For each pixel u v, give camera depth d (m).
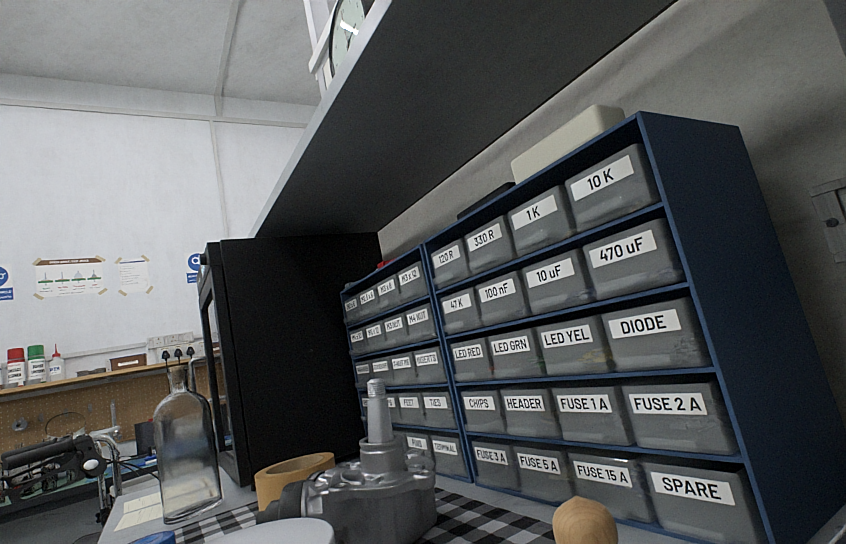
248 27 2.654
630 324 0.337
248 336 0.757
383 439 0.411
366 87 0.477
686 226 0.309
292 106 3.484
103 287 2.586
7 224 2.441
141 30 2.514
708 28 0.473
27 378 2.325
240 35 2.702
